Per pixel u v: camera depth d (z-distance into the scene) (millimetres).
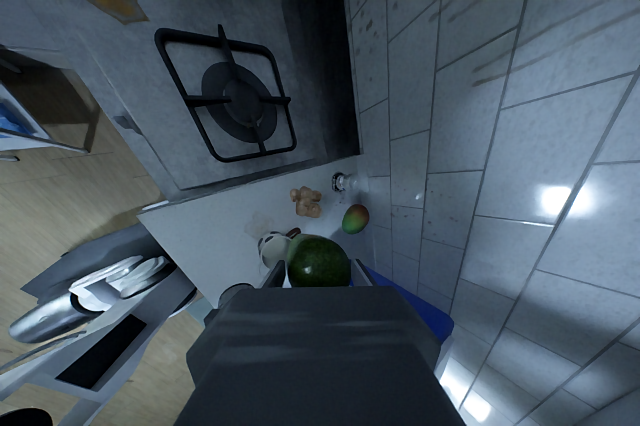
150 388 1012
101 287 600
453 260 386
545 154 218
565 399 314
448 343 244
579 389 290
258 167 367
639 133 165
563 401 319
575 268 237
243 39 298
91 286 572
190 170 296
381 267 649
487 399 477
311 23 439
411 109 328
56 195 647
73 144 643
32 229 633
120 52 222
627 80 160
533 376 345
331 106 505
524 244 271
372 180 496
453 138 291
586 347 261
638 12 146
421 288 513
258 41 312
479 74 236
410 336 57
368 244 649
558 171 215
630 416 229
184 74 263
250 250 369
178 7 243
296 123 397
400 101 339
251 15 296
